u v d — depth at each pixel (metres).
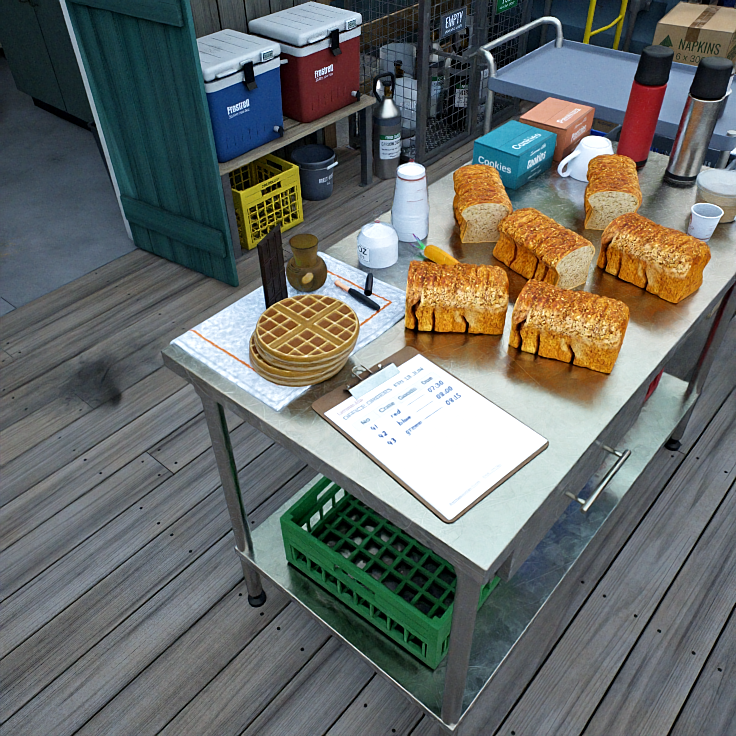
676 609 1.810
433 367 1.216
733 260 1.448
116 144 2.772
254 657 1.734
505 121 4.073
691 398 2.031
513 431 1.102
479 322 1.267
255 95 2.774
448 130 3.915
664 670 1.695
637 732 1.594
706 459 2.174
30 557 1.959
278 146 2.938
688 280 1.319
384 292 1.383
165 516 2.051
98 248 3.137
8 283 2.945
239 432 2.292
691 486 2.098
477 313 1.249
